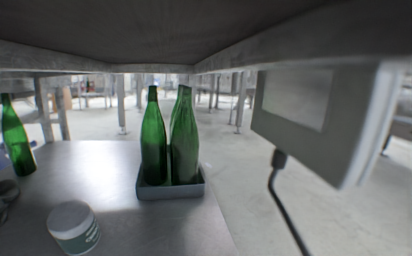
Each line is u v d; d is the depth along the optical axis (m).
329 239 0.487
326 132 0.133
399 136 0.707
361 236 0.470
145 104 3.259
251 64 0.214
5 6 0.076
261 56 0.187
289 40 0.135
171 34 0.232
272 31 0.159
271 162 0.211
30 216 0.269
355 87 0.100
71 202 0.268
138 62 0.659
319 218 0.605
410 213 0.530
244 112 3.130
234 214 0.658
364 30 0.065
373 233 0.470
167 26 0.192
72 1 0.097
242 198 0.765
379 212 0.580
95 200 0.384
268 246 0.493
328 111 0.128
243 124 2.203
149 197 0.420
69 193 0.384
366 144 0.104
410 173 0.946
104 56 0.432
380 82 0.085
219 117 2.506
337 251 0.430
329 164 0.128
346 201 0.697
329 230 0.531
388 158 1.285
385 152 1.470
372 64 0.068
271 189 0.208
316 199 0.738
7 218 0.237
